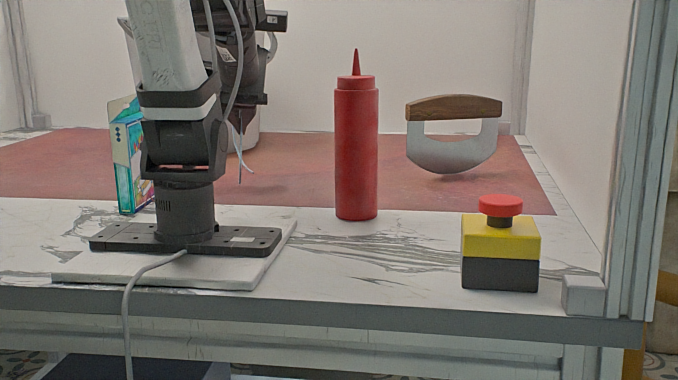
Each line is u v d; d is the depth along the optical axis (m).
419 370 0.633
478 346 0.617
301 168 1.145
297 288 0.649
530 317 0.591
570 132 0.918
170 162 0.733
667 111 0.529
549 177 1.059
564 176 0.950
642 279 0.566
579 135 0.859
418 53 1.429
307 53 1.468
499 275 0.633
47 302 0.670
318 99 1.491
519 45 1.364
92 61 1.556
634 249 0.566
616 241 0.561
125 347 0.620
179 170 0.746
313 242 0.778
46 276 0.693
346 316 0.620
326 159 1.212
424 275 0.677
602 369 0.603
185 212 0.712
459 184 1.023
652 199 0.548
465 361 0.626
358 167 0.832
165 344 0.672
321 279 0.670
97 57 1.552
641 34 0.518
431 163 1.070
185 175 0.712
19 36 1.539
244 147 1.303
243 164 1.148
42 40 1.563
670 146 0.535
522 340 0.598
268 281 0.667
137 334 0.687
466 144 1.077
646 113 0.538
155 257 0.710
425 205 0.916
